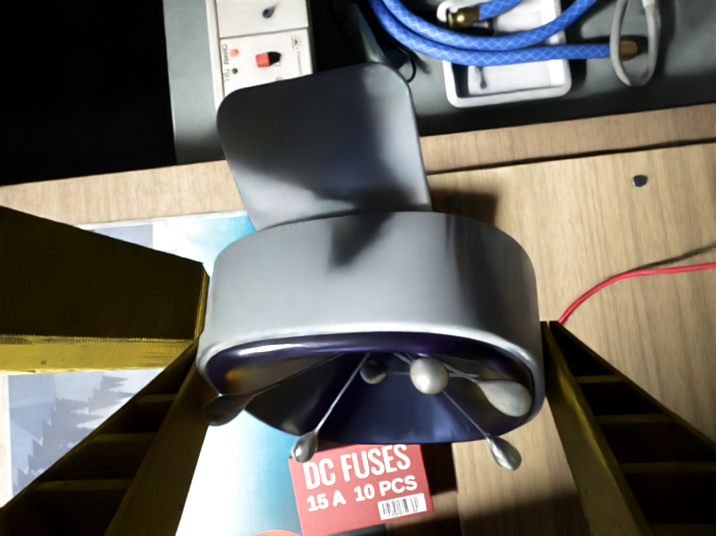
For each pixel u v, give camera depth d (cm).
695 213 34.6
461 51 44.3
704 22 46.8
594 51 44.6
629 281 34.4
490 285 9.5
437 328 8.9
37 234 7.0
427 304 9.1
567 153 36.3
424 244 9.6
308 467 32.9
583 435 9.5
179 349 14.6
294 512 35.0
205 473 35.3
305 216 10.8
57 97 126.4
